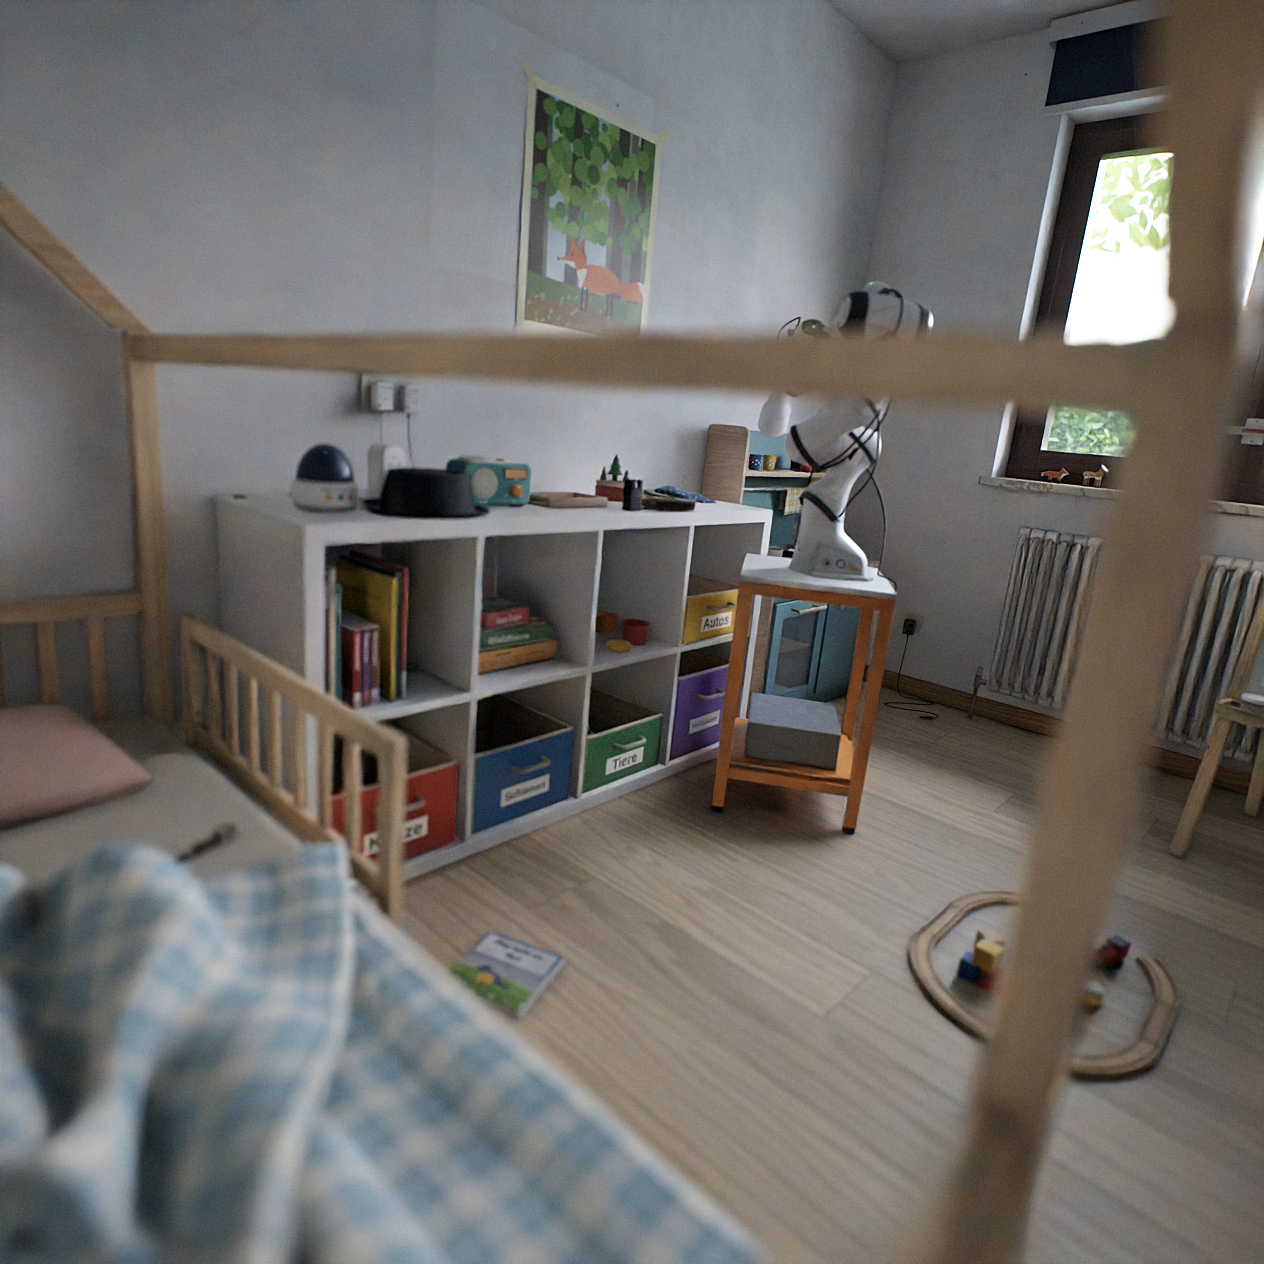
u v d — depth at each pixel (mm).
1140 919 1858
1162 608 421
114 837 1149
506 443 2174
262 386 1683
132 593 1549
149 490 1521
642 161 2290
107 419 1496
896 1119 1245
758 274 2793
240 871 974
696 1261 593
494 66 1898
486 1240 606
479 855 1871
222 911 896
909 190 3144
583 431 2367
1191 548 411
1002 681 3004
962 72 2964
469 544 1704
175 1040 677
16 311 1365
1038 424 3042
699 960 1574
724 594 2406
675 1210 630
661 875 1857
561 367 708
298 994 763
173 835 1166
